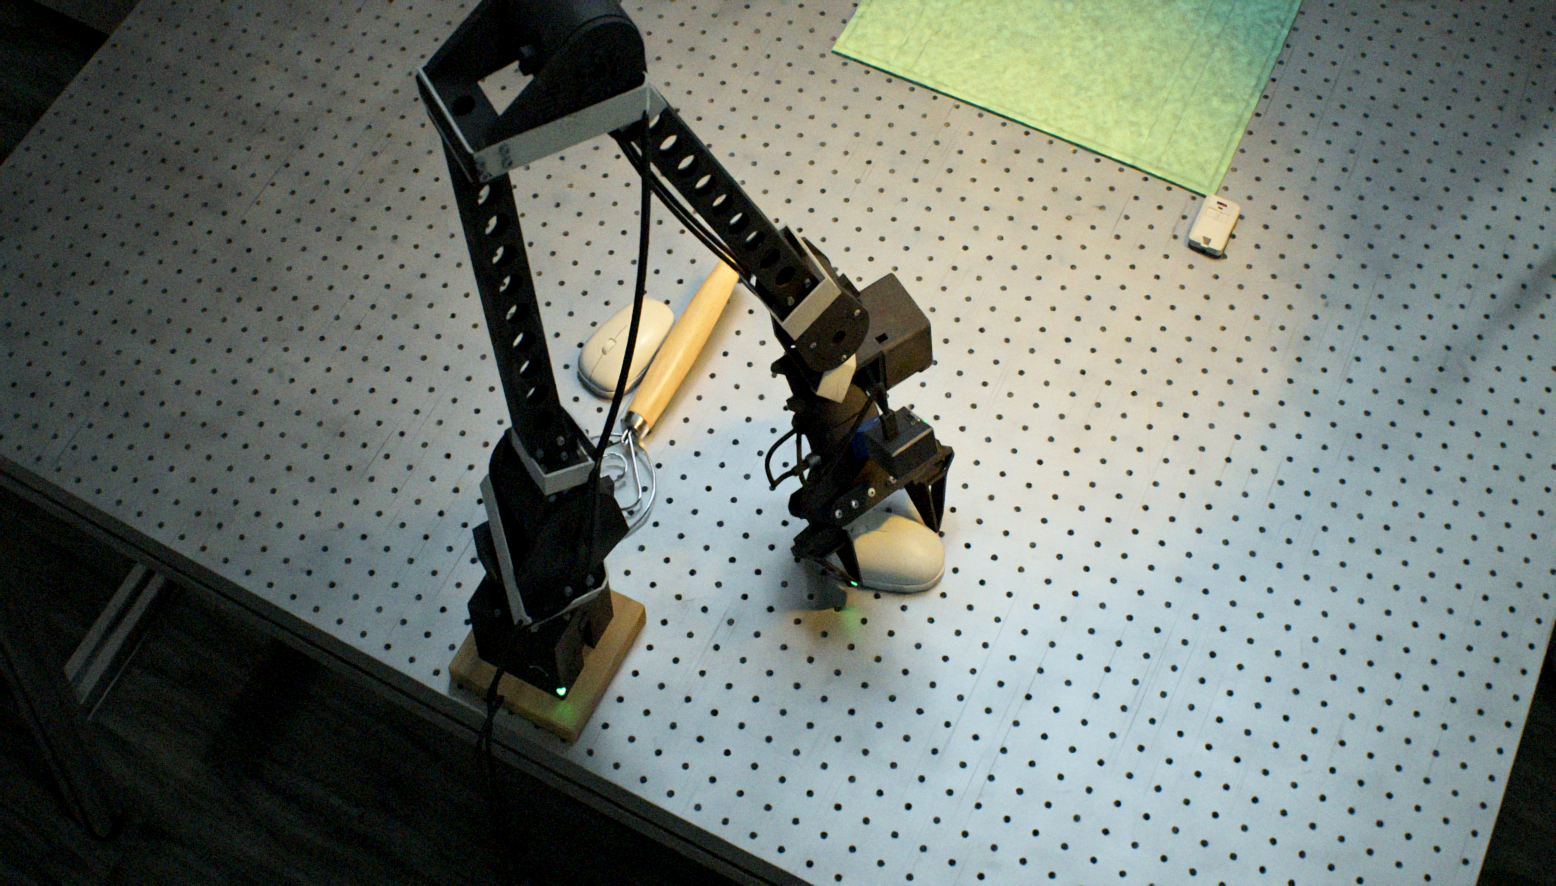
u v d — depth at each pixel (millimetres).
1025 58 2187
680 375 1952
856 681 1791
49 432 1975
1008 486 1895
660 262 2058
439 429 1957
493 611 1743
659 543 1877
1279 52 2181
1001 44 2200
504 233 1472
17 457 1960
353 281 2062
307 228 2104
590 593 1715
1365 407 1927
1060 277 2027
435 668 1814
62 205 2140
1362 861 1674
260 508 1915
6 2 3557
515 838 2636
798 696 1785
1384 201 2066
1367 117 2136
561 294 2041
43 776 2705
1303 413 1926
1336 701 1757
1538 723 2655
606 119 1418
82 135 2195
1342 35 2198
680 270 2051
